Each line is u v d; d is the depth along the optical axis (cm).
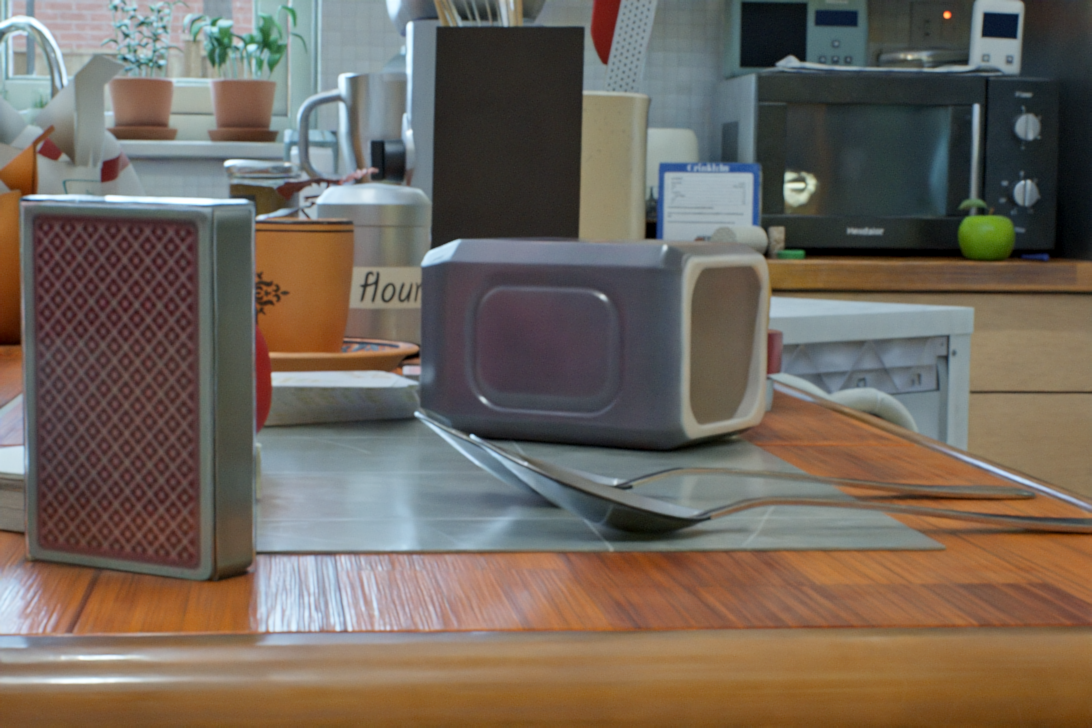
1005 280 310.9
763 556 58.1
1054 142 329.5
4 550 57.5
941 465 78.6
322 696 45.2
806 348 231.0
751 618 49.4
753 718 46.2
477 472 74.2
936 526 63.8
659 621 49.0
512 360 82.7
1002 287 311.0
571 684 45.9
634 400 80.2
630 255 80.3
